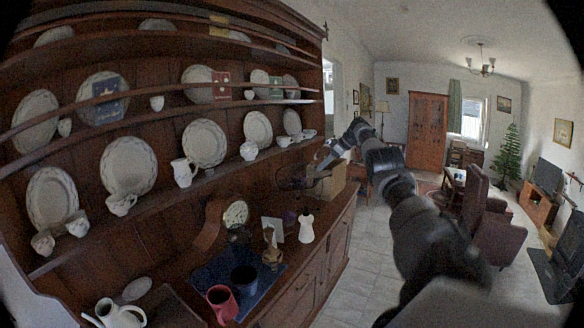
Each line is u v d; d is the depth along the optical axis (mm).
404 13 1383
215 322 449
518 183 2227
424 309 68
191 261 706
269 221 800
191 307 491
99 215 387
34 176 192
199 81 683
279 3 651
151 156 569
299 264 698
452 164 3628
